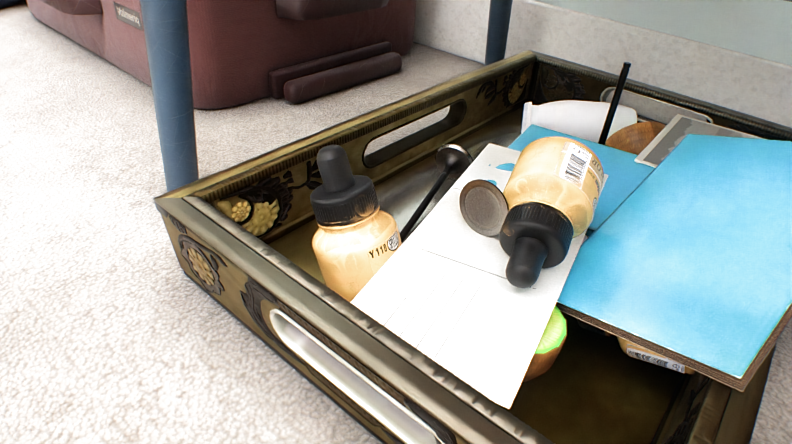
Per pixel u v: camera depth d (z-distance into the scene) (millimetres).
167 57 310
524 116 471
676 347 210
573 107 460
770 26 473
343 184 266
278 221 339
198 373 257
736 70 500
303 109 532
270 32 510
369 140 382
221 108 521
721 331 206
